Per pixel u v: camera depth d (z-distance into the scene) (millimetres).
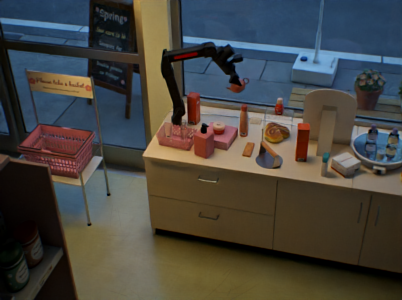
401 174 2733
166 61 2904
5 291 1757
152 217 3223
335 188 2741
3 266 1679
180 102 3070
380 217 2792
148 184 3086
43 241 1924
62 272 1995
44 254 1884
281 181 2830
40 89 3291
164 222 3220
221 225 3113
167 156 2944
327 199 2817
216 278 3049
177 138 3074
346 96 2779
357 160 2790
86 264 3146
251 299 2930
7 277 1706
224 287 2998
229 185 2936
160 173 3017
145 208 3523
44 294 2102
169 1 3033
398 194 2667
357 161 2783
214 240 3251
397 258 2911
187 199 3071
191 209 3106
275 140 3008
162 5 3010
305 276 3052
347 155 2825
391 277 3037
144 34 3138
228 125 3178
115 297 2953
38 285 1787
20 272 1725
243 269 3099
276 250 3165
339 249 2982
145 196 3618
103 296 2960
